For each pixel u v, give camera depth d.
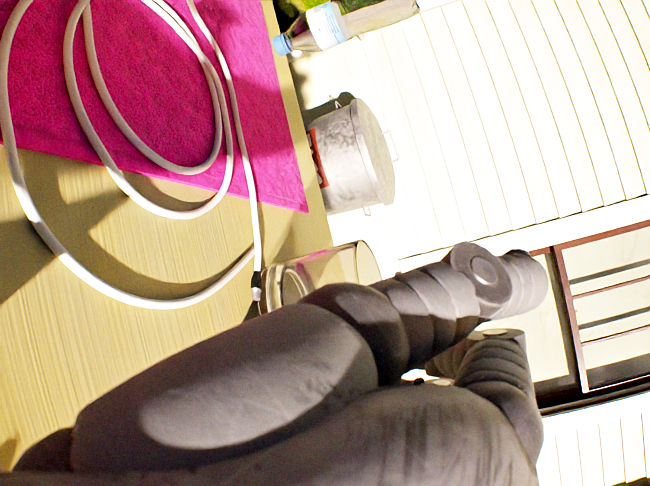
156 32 0.285
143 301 0.217
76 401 0.167
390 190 1.717
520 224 1.883
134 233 0.231
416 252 2.054
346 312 0.064
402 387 0.055
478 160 1.937
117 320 0.203
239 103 0.394
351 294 0.066
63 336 0.170
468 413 0.050
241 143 0.370
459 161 1.970
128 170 0.234
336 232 2.182
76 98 0.195
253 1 0.504
